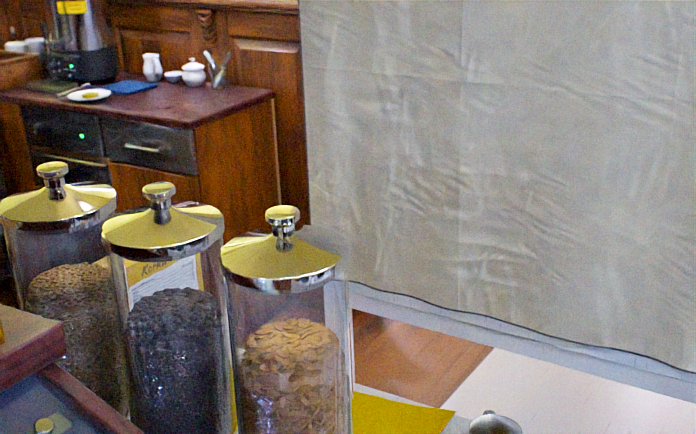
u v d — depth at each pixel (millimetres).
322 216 1666
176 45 3369
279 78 3160
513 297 1498
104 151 3052
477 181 1462
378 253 1628
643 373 1434
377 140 1543
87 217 966
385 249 1616
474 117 1424
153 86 3223
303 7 1540
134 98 3079
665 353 1381
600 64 1278
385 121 1521
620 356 1435
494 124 1413
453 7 1379
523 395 2431
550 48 1318
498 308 1525
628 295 1385
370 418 1479
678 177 1281
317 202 1664
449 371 2983
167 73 3313
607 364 1464
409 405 1508
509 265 1482
